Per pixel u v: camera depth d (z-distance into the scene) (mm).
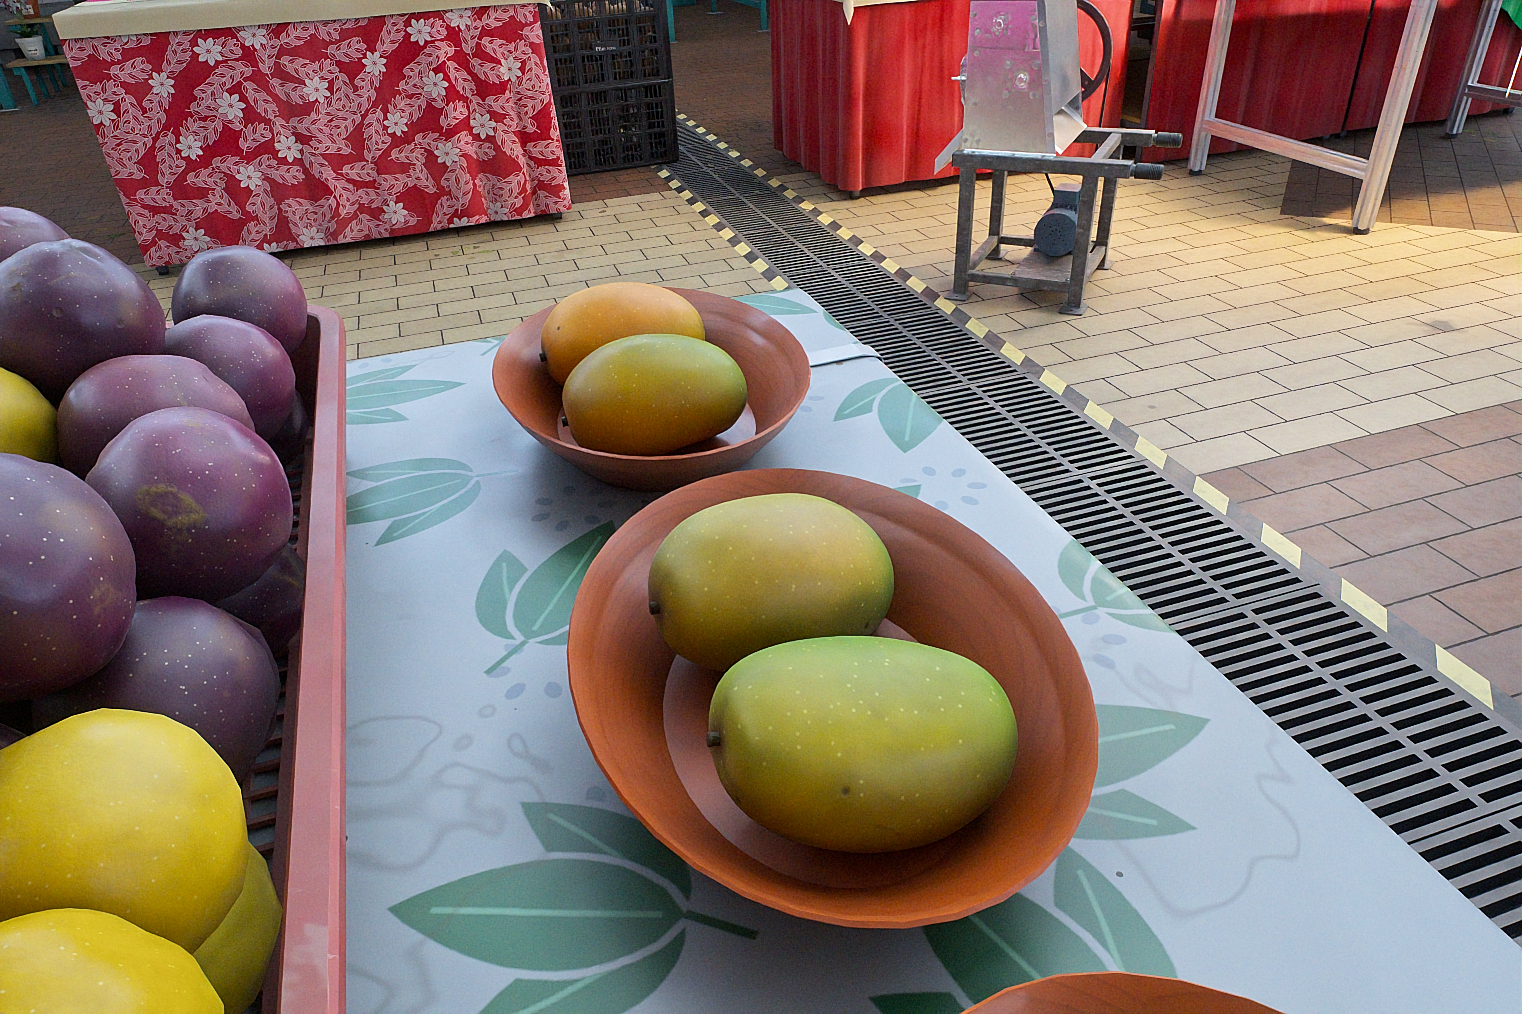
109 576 252
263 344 436
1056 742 319
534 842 332
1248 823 324
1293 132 4378
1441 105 4539
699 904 309
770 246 3649
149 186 3556
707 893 312
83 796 207
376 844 335
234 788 236
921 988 282
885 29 3777
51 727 221
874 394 599
